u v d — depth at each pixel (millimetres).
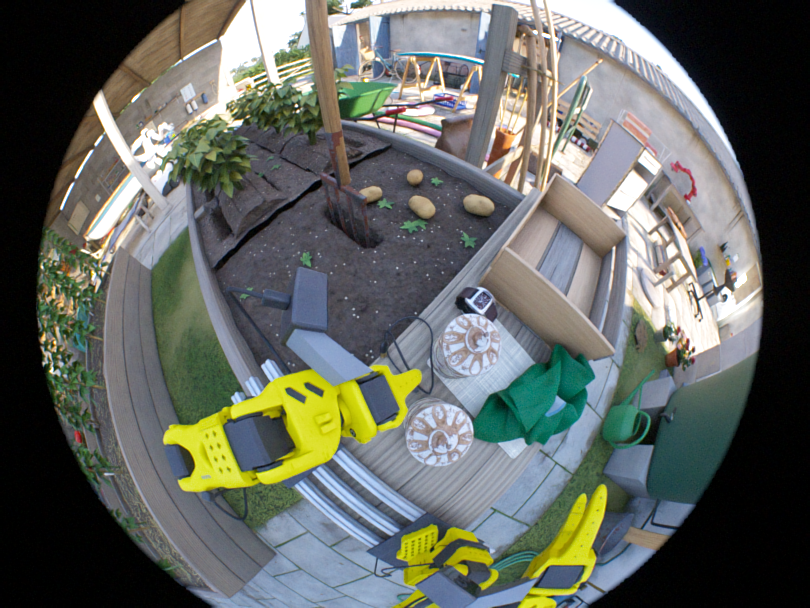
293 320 108
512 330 335
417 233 533
